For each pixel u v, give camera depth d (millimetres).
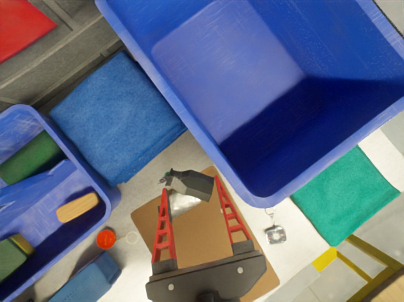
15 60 453
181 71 617
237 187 375
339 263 1501
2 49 258
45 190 570
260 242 610
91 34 519
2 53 262
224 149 612
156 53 618
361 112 436
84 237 494
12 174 596
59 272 604
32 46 449
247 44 621
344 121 453
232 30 621
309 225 613
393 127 1530
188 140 616
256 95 617
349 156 604
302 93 618
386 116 380
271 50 621
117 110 539
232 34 621
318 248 611
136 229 608
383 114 381
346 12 411
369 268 1502
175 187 339
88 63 599
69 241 602
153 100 540
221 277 277
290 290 1246
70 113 536
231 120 614
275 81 618
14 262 568
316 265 1351
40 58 489
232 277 276
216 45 620
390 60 400
